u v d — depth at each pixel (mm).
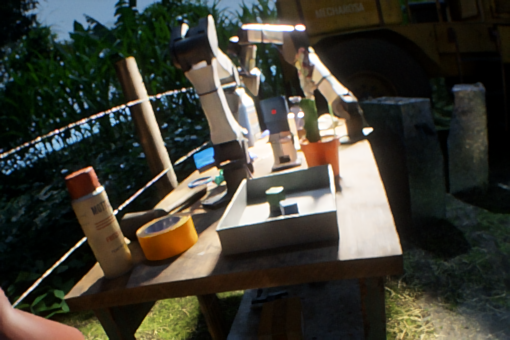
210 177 1175
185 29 702
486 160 2458
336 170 885
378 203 696
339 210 710
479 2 2435
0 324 281
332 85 1132
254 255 638
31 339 295
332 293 1530
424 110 1976
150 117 1292
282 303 1374
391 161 2272
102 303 706
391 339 1654
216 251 692
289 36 1084
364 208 691
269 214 770
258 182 864
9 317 291
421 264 2065
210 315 1801
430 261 2068
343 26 2852
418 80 3015
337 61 3081
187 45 666
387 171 2363
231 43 1291
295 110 1582
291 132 1015
